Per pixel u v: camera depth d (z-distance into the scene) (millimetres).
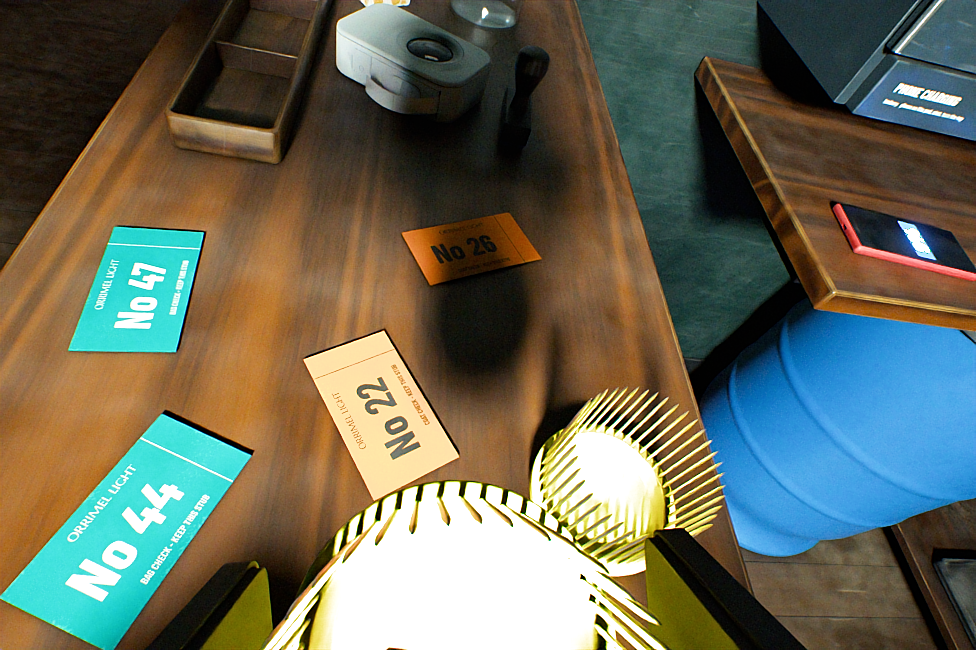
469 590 133
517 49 569
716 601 77
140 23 2013
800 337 1018
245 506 245
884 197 638
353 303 326
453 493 131
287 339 301
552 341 343
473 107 484
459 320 336
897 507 983
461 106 453
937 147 760
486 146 453
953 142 784
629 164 932
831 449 971
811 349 982
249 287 316
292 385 286
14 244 1344
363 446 272
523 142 453
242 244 334
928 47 505
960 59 515
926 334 804
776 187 600
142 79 406
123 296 292
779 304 1269
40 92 1681
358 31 443
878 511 1008
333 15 526
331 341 307
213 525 238
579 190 445
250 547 236
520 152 458
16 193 1436
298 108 422
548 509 262
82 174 339
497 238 385
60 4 1974
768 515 1160
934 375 803
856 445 932
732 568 279
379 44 438
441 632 130
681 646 87
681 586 85
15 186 1449
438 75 430
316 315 315
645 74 798
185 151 371
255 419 270
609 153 488
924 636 1261
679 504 294
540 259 385
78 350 269
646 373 344
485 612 132
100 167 346
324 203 371
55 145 1566
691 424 255
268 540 239
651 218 1037
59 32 1877
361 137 423
